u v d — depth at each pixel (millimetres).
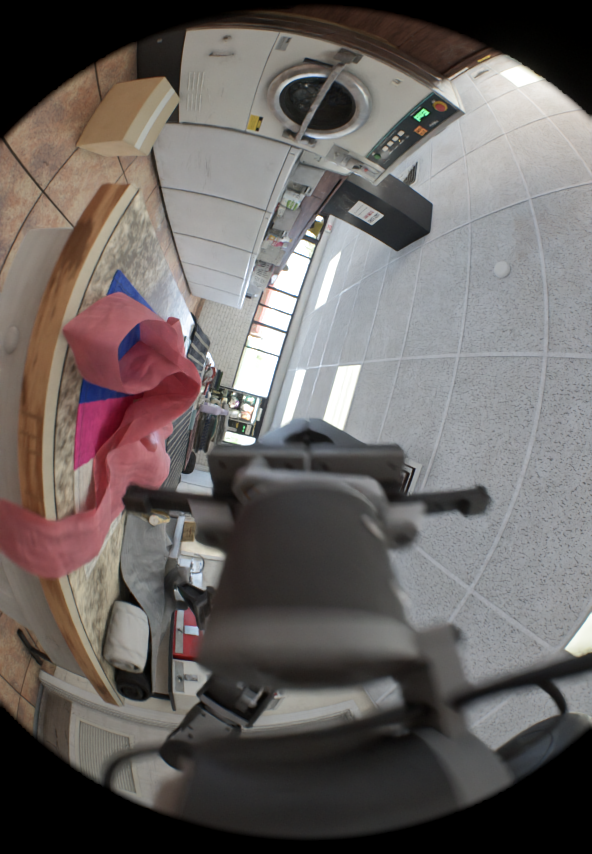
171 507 103
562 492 671
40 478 106
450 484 1282
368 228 2076
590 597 359
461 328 1411
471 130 1045
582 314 627
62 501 125
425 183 1903
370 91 334
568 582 492
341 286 3668
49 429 108
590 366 608
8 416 108
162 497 101
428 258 1811
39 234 87
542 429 833
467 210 1348
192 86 284
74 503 145
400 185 1632
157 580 354
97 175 490
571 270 640
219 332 4938
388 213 1757
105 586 207
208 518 92
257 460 100
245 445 110
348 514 67
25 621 118
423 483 1475
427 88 233
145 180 888
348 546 56
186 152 768
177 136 623
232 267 2387
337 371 3093
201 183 1075
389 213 1752
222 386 4282
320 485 76
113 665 157
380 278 2564
